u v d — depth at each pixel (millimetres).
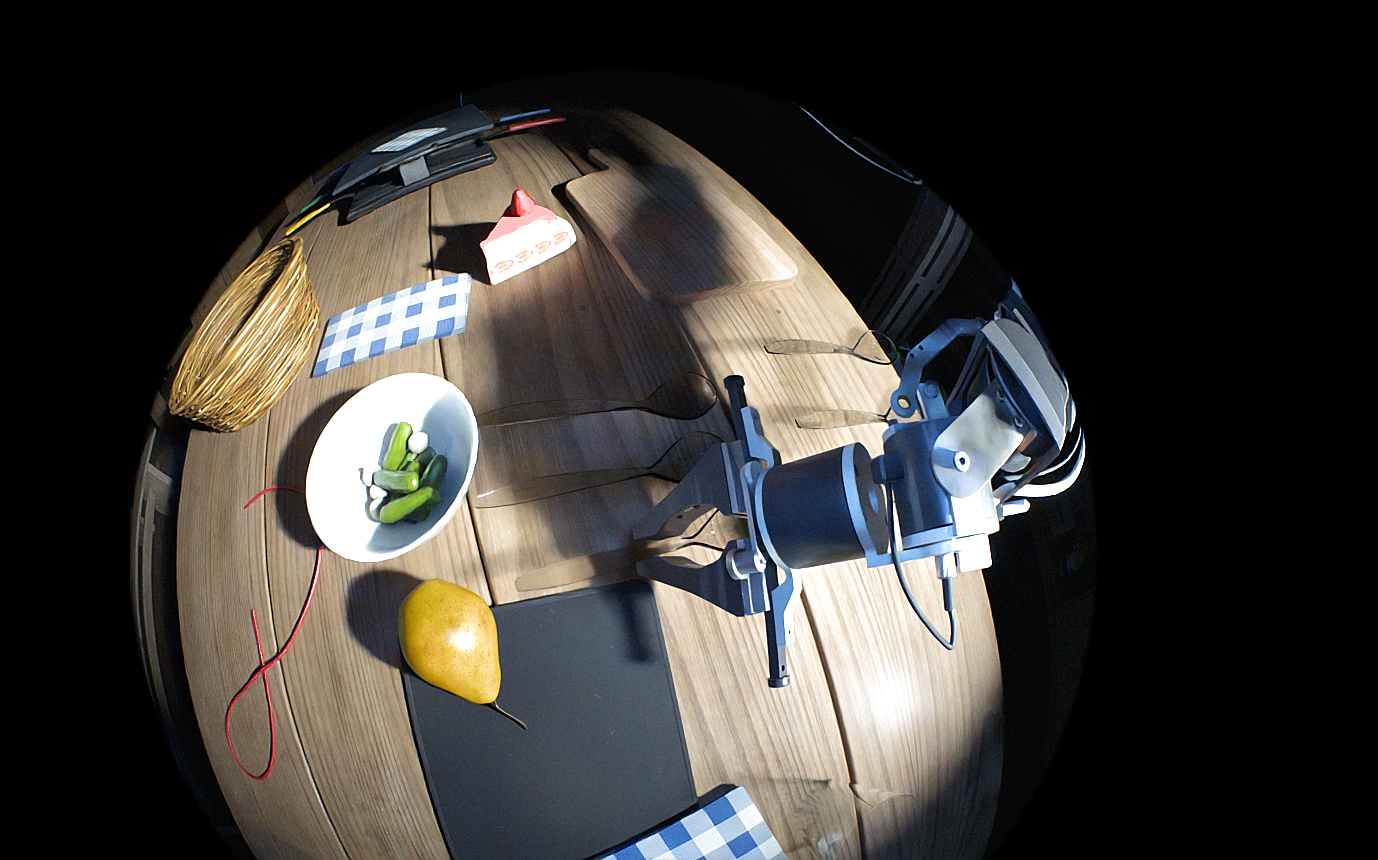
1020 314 110
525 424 348
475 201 428
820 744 295
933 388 148
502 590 320
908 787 282
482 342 367
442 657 249
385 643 310
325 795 279
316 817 273
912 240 328
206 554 324
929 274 349
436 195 440
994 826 852
